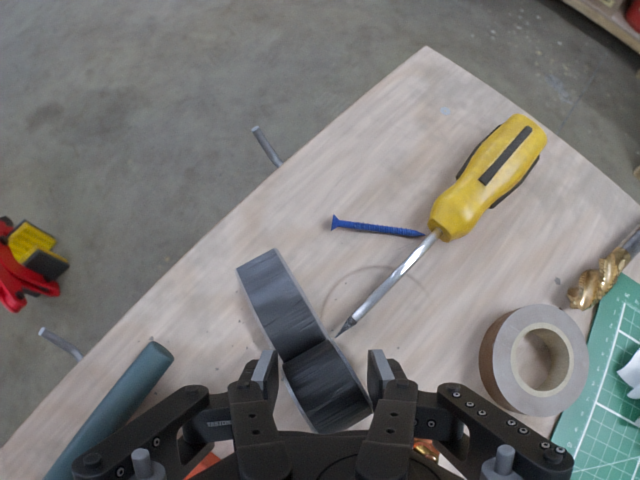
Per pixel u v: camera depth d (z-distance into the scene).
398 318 0.201
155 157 1.170
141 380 0.171
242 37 1.381
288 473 0.072
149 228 1.077
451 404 0.115
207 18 1.435
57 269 0.988
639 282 0.208
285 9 1.450
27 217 1.089
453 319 0.201
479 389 0.187
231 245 0.216
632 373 0.180
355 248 0.216
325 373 0.152
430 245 0.202
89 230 1.073
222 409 0.121
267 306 0.186
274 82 1.286
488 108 0.256
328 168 0.235
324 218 0.222
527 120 0.212
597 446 0.169
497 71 1.333
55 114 1.253
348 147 0.241
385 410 0.103
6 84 1.336
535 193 0.231
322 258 0.214
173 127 1.214
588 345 0.191
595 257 0.215
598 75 1.363
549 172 0.237
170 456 0.099
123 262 1.036
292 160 0.237
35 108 1.270
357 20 1.423
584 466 0.166
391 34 1.392
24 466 0.163
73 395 0.181
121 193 1.121
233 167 1.154
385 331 0.199
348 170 0.235
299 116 1.228
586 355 0.174
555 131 1.232
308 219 0.222
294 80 1.290
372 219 0.223
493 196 0.201
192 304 0.203
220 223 0.221
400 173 0.234
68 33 1.444
